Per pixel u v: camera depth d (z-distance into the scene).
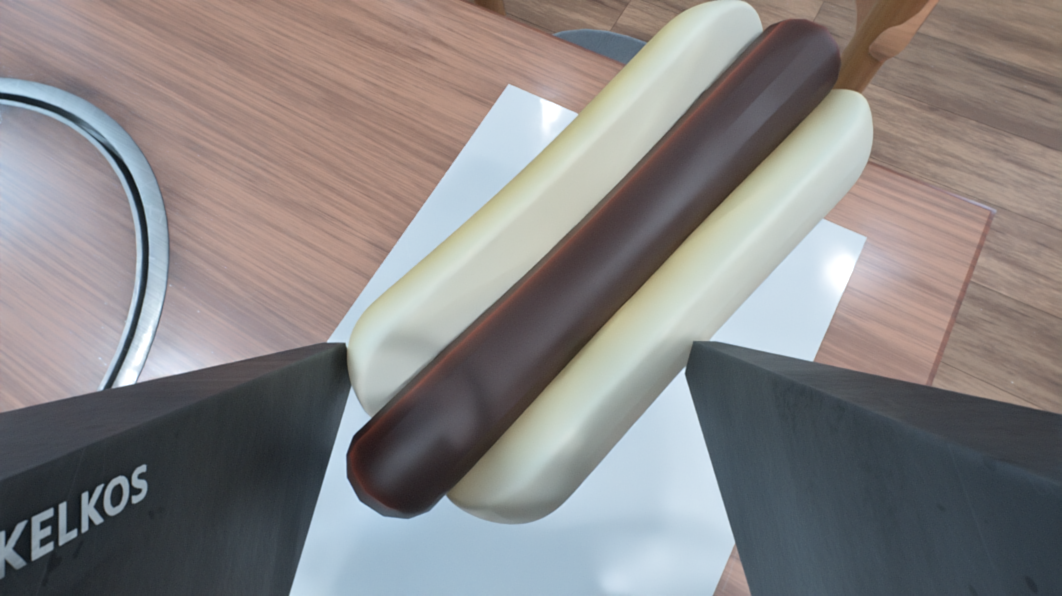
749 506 0.097
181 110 0.440
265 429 0.087
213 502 0.073
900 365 0.338
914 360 0.338
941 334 0.343
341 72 0.443
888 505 0.061
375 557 0.320
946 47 1.297
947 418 0.061
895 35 0.442
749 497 0.097
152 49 0.464
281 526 0.093
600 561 0.311
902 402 0.068
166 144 0.430
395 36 0.452
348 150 0.417
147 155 0.428
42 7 0.488
